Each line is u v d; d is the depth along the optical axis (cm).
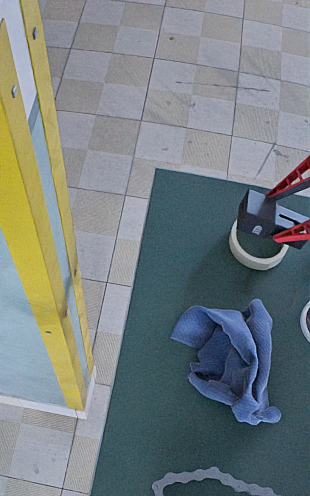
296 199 90.9
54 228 75.6
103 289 175.4
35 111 55.0
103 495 82.5
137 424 84.5
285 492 80.5
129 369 86.5
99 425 166.1
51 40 201.0
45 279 78.1
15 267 76.7
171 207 92.1
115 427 84.6
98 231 180.0
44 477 163.9
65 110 192.2
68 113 191.8
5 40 41.4
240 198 91.6
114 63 196.0
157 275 89.5
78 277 102.9
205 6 200.8
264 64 191.8
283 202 90.9
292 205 90.7
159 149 185.6
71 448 165.2
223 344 84.7
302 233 56.6
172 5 201.8
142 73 193.9
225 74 191.6
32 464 165.0
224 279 88.6
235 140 184.5
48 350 110.0
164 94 191.0
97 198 182.8
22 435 167.1
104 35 199.8
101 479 83.1
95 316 173.6
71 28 201.9
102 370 169.7
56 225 76.4
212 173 182.1
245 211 57.8
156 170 93.9
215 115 187.5
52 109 60.5
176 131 186.9
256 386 79.4
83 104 192.3
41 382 137.2
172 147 185.4
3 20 39.8
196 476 80.8
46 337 102.6
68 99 193.3
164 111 189.2
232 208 91.3
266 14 198.2
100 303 174.4
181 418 84.2
